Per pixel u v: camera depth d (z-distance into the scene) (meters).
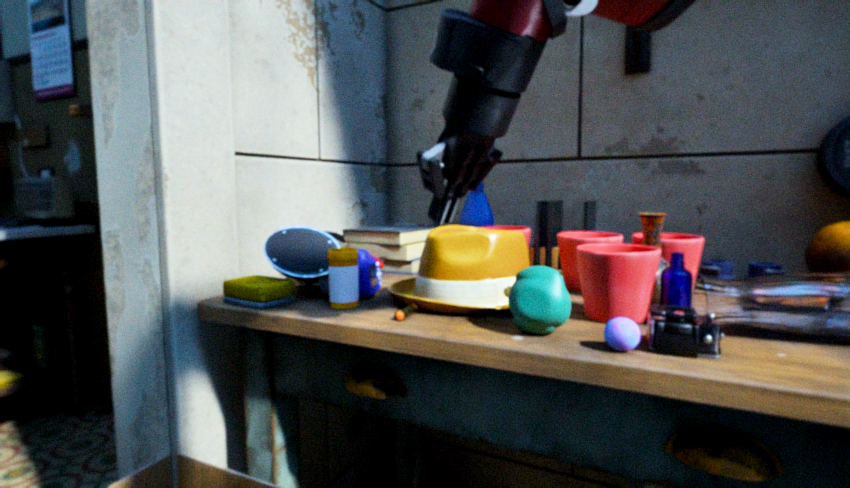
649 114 1.061
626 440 0.536
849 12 0.897
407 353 0.604
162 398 0.797
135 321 0.813
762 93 0.967
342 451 1.222
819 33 0.919
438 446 1.376
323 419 1.149
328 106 1.126
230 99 0.854
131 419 0.842
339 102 1.162
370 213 1.300
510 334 0.590
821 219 0.941
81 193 2.069
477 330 0.608
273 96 0.970
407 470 1.238
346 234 1.085
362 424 1.300
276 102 0.978
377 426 1.369
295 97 1.026
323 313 0.698
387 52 1.343
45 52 2.081
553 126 1.156
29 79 2.178
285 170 1.007
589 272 0.632
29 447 1.784
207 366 0.830
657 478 0.525
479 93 0.478
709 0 0.994
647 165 1.072
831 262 0.773
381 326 0.629
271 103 0.966
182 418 0.790
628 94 1.077
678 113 1.036
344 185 1.192
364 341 0.632
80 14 1.968
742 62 0.977
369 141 1.283
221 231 0.846
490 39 0.451
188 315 0.794
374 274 0.813
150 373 0.806
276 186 0.986
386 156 1.363
